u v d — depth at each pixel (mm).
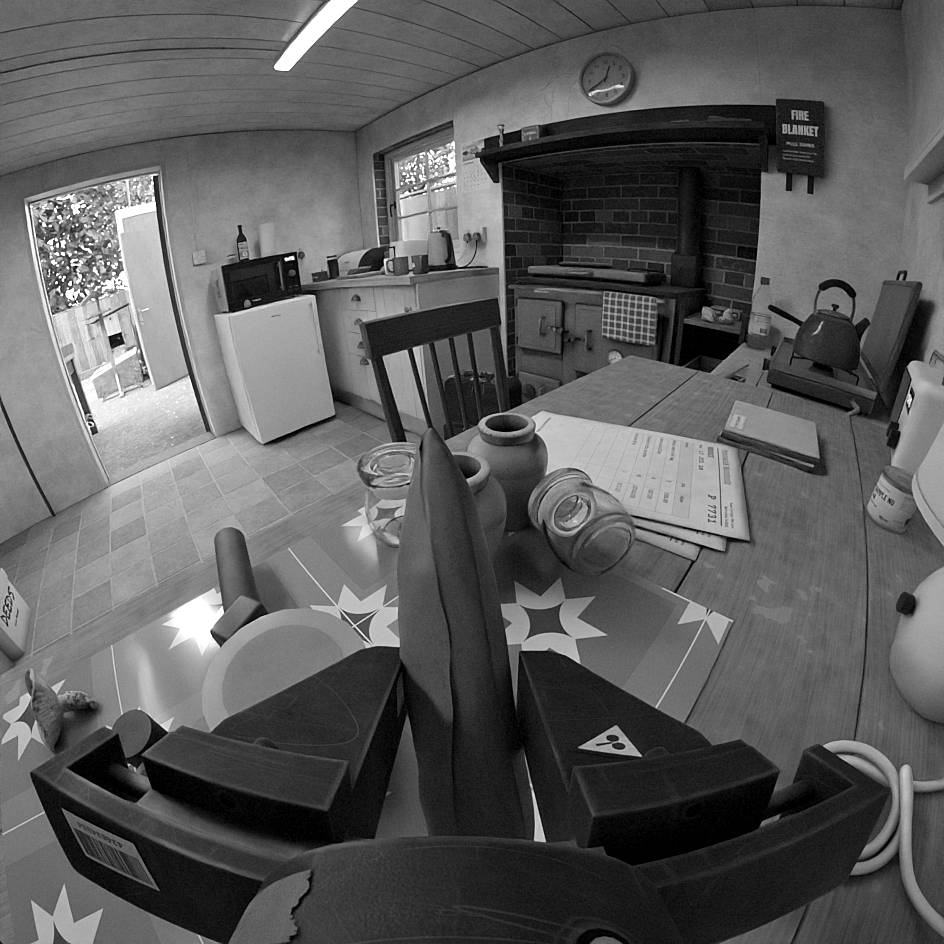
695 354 2008
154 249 3449
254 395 2105
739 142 1012
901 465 373
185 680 222
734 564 314
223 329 2054
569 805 52
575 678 102
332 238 2621
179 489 1890
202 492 1857
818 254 1019
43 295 1328
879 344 746
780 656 225
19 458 1407
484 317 979
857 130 700
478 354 2186
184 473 2051
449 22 1041
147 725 140
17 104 485
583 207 2138
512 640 269
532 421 344
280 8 738
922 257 588
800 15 581
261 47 952
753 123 862
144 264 3372
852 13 456
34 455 1488
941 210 438
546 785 69
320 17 817
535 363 2230
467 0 887
